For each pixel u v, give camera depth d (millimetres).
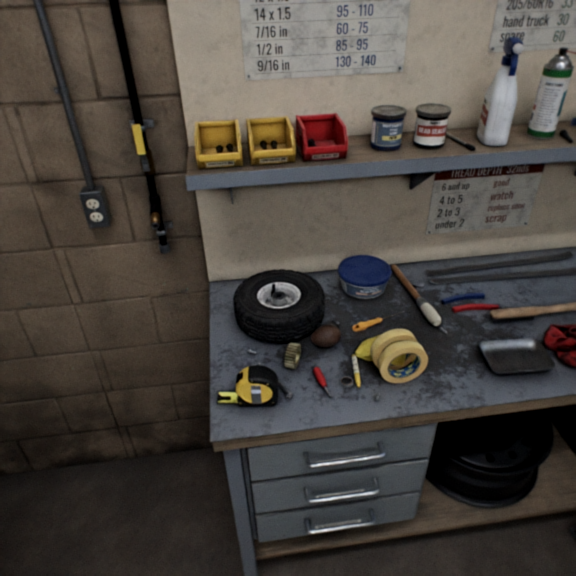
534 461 1537
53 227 1385
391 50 1215
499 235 1597
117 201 1367
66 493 1904
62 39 1122
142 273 1514
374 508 1357
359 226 1501
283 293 1369
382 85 1263
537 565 1659
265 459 1156
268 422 1103
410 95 1289
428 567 1661
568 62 1175
